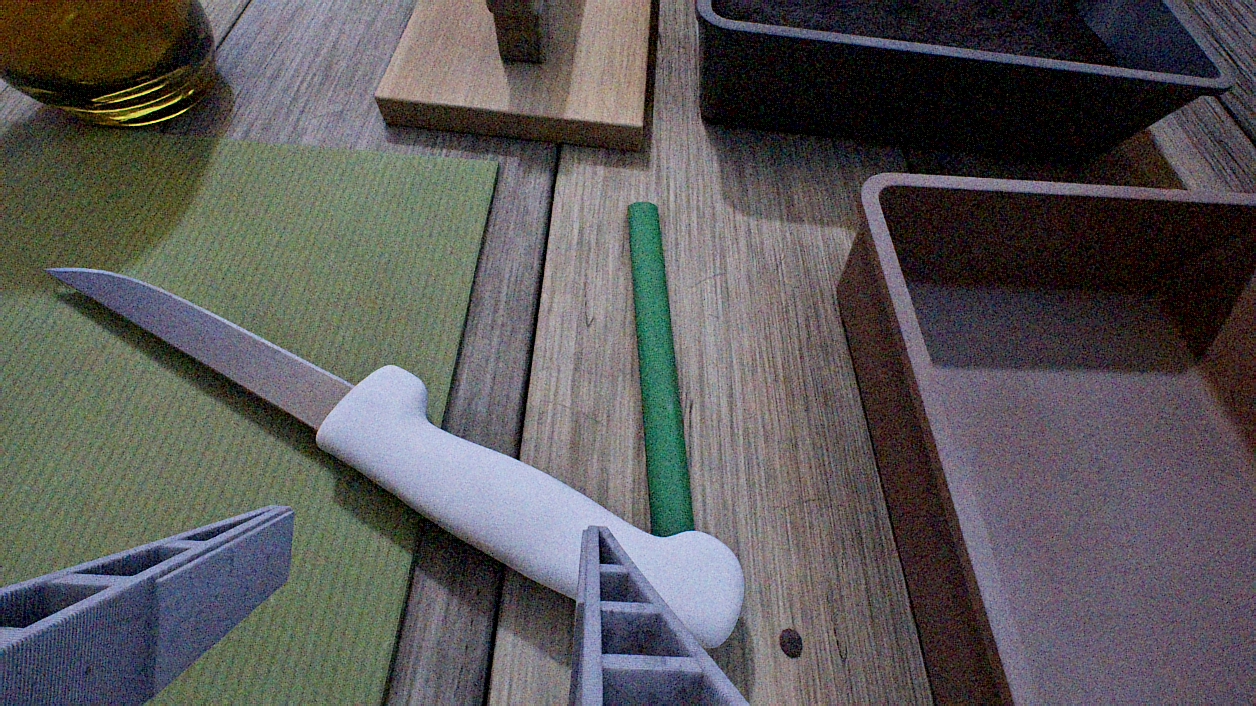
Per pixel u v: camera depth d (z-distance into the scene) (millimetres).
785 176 233
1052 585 155
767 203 224
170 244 185
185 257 183
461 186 210
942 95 217
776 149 241
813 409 178
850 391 183
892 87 215
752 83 218
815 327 195
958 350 193
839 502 163
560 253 202
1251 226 182
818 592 150
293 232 192
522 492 134
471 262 192
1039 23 239
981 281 204
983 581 108
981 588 108
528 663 136
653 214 206
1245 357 184
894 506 155
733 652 141
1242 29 290
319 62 244
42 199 190
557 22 250
